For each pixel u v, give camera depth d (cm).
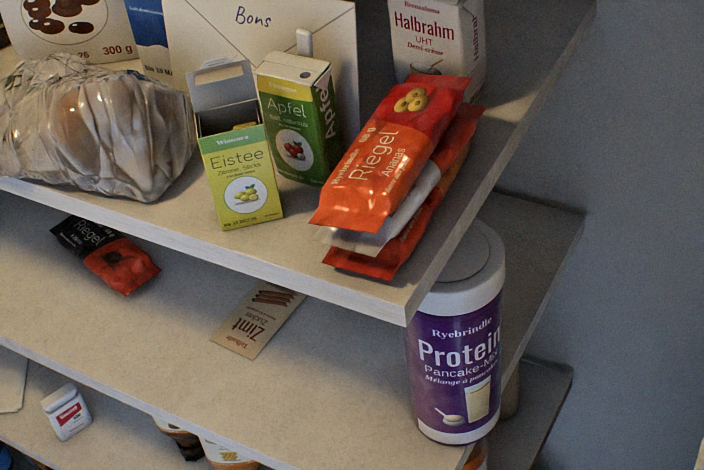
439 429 79.1
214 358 90.4
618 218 97.6
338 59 65.3
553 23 78.3
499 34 78.0
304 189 67.2
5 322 96.7
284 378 87.8
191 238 65.2
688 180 90.0
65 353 92.8
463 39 66.6
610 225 98.7
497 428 111.9
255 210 64.4
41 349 93.5
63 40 80.1
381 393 85.4
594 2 80.3
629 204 95.6
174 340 92.5
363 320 91.6
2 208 109.7
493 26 78.9
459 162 65.4
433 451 80.5
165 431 109.5
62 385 123.8
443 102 62.5
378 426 83.0
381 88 74.5
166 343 92.3
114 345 92.9
